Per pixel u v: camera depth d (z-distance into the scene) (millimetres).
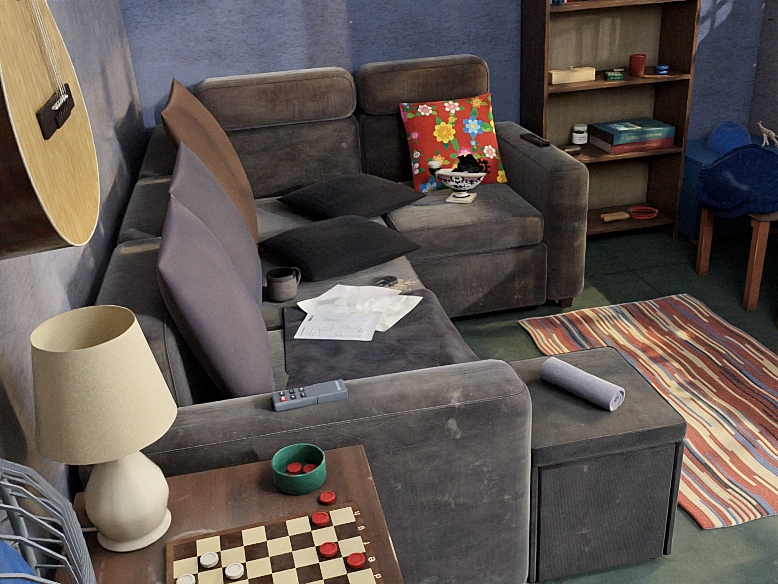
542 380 1838
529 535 1714
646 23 3477
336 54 3276
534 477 1645
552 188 2804
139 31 3090
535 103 3335
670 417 1683
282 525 1203
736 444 2214
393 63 3170
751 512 1953
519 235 2845
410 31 3297
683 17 3311
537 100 3308
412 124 3138
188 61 3172
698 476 2098
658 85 3583
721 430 2278
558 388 1801
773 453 2167
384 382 1514
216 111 3036
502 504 1565
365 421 1432
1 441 1096
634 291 3170
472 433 1477
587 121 3613
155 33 3104
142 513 1159
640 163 3756
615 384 1803
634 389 1783
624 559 1801
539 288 2964
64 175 884
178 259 1495
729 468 2121
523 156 3020
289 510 1247
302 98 3078
